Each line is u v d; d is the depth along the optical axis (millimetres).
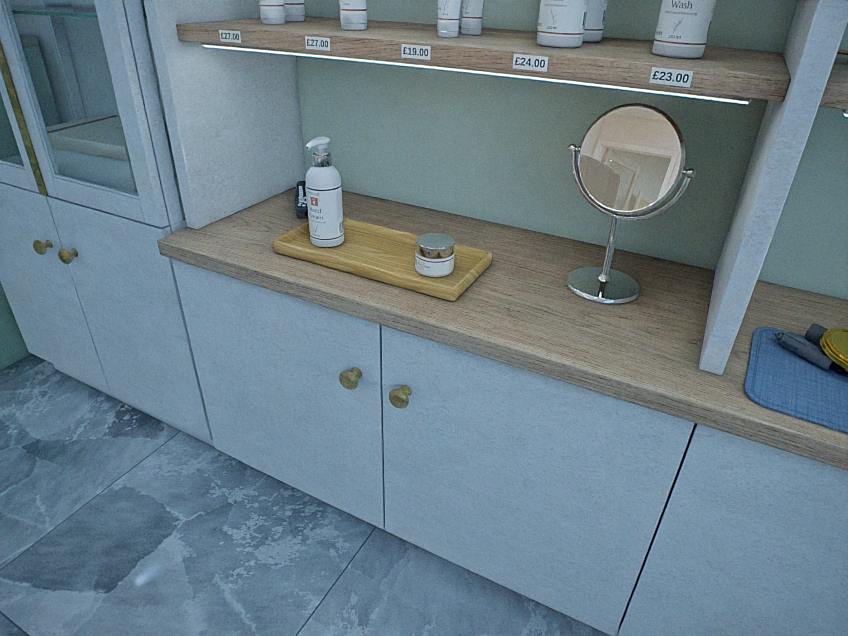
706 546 754
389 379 896
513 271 918
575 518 844
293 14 944
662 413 694
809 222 845
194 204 1008
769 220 587
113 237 1116
